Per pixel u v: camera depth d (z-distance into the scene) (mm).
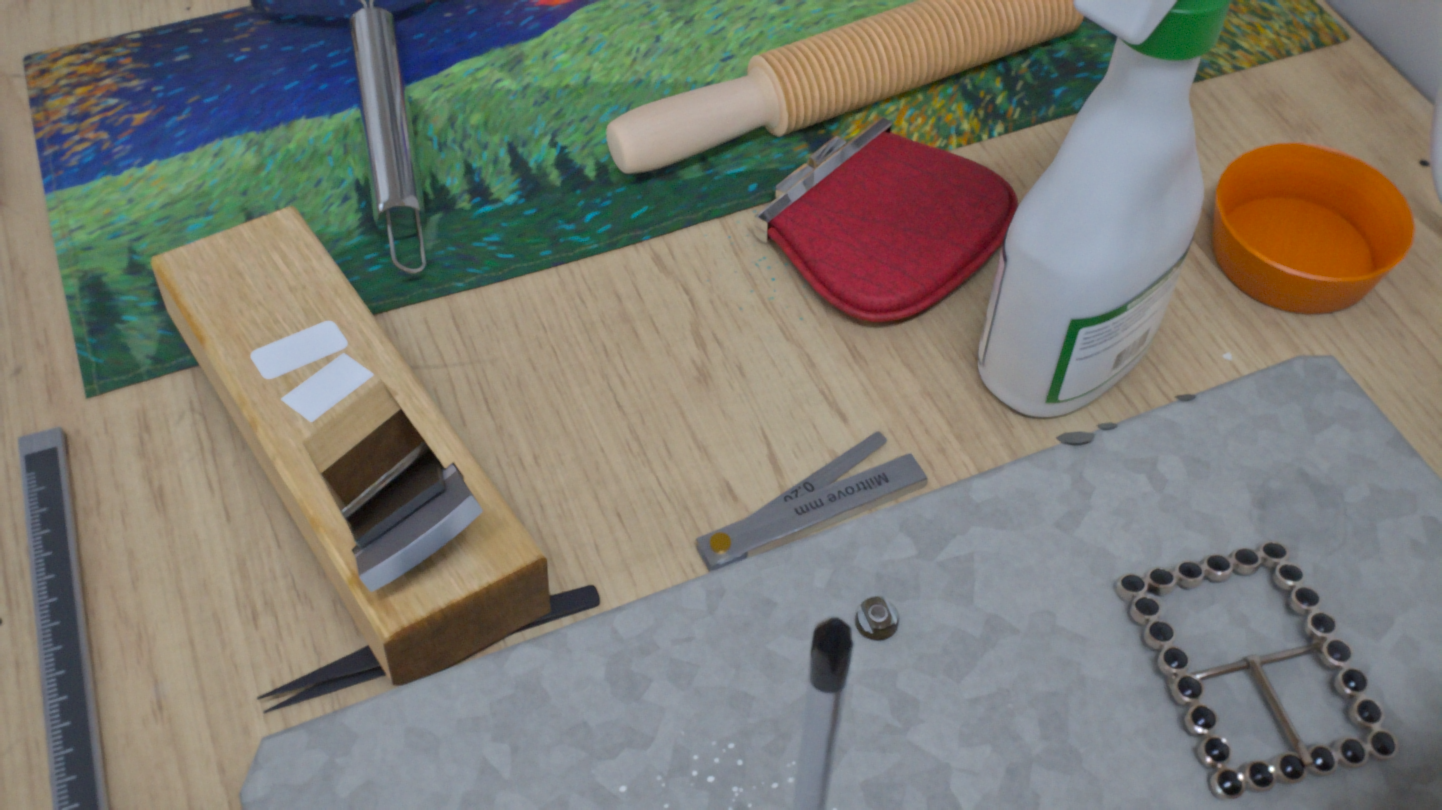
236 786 472
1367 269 607
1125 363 557
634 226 622
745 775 429
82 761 470
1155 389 572
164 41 696
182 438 556
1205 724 430
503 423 561
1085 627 459
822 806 251
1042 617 461
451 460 500
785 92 630
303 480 491
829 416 564
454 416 563
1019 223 506
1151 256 503
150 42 695
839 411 565
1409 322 593
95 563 523
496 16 706
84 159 646
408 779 428
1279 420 509
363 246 615
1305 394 515
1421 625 460
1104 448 501
